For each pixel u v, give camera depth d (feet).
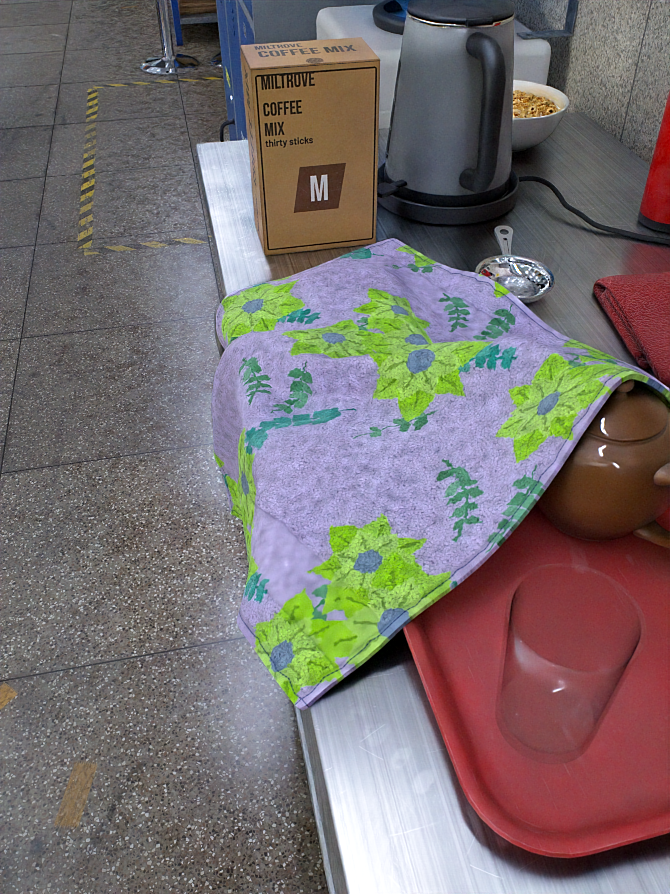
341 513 1.901
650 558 1.870
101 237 9.455
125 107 12.770
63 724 4.792
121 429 6.831
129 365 7.527
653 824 1.354
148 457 6.564
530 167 3.590
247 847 4.257
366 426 2.108
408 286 2.731
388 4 4.575
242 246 3.047
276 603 1.798
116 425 6.871
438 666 1.644
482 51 2.694
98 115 12.506
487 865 1.375
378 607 1.694
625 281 2.699
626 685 1.621
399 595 1.696
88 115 12.508
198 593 5.520
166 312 8.217
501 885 1.351
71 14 17.073
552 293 2.780
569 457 1.741
